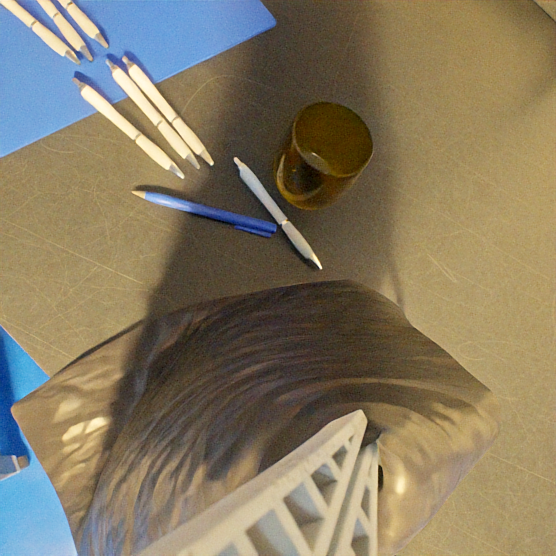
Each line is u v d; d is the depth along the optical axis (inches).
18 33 19.52
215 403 9.53
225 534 2.85
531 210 23.58
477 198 22.98
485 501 18.68
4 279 16.78
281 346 11.32
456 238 21.99
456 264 21.58
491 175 23.61
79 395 16.19
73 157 18.69
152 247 18.41
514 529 18.63
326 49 23.40
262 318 14.67
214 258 18.88
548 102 26.12
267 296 16.79
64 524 43.92
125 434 13.52
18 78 18.95
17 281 16.87
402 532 6.14
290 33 23.14
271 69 22.24
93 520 13.66
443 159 23.17
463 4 26.76
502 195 23.41
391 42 24.58
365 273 20.32
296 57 22.80
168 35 21.26
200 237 19.00
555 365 21.29
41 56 19.47
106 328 17.13
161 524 9.75
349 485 4.71
